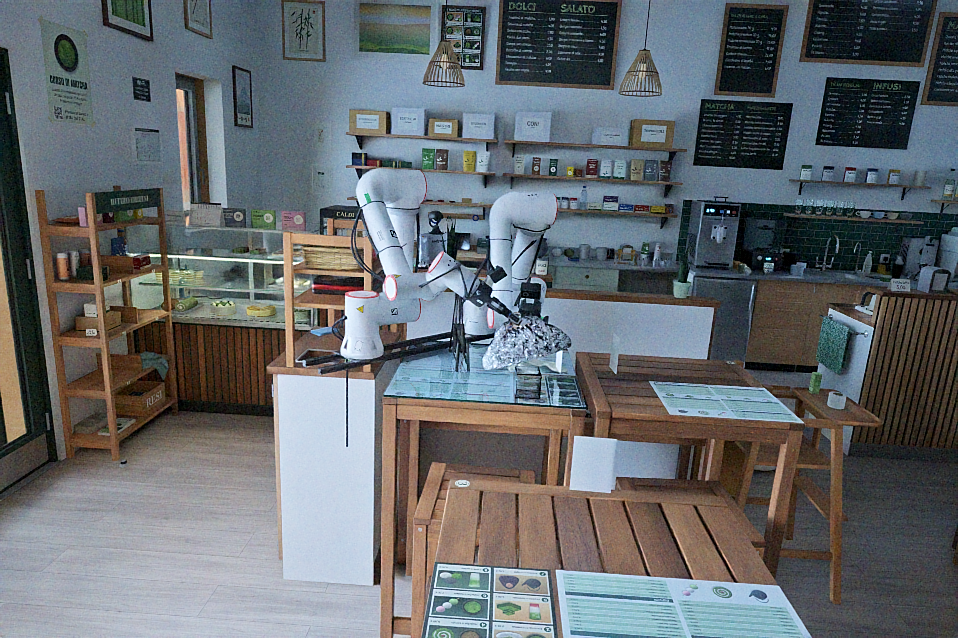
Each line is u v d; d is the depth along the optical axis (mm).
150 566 2705
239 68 5504
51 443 3503
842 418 2596
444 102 5950
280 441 2513
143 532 2939
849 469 3950
